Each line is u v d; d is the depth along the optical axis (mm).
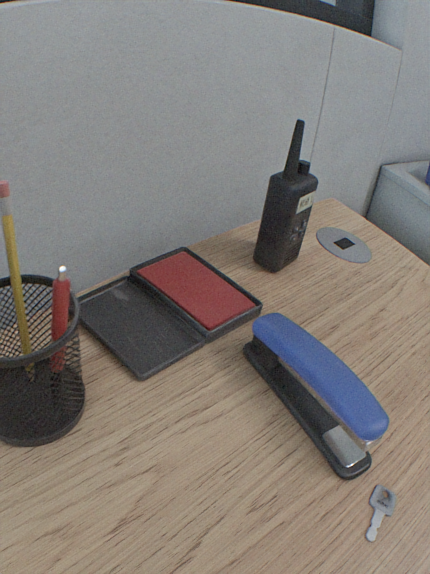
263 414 386
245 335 429
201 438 374
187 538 335
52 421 351
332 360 342
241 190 579
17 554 328
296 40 375
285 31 356
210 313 422
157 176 481
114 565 325
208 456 366
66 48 288
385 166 718
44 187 411
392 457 367
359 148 640
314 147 581
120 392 394
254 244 503
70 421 368
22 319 342
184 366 409
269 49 378
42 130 355
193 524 340
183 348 415
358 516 342
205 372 406
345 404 322
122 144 417
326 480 357
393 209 770
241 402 391
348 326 442
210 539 334
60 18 255
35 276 322
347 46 407
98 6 257
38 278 323
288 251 456
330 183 682
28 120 338
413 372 416
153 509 345
